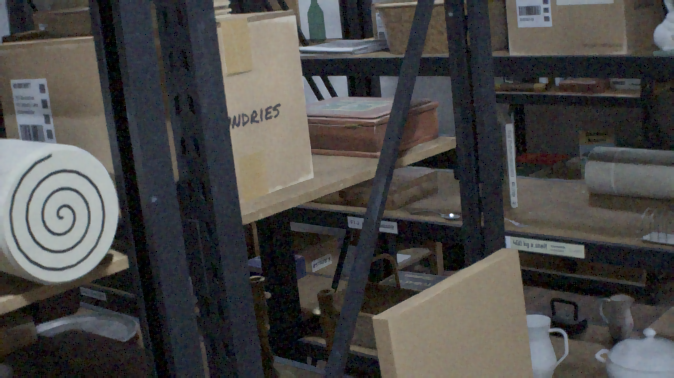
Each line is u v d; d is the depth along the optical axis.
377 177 1.386
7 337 1.918
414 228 2.974
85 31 1.372
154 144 1.048
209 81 1.098
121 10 1.000
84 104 1.319
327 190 1.347
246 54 1.279
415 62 1.401
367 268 1.361
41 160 0.988
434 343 1.406
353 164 1.455
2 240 0.968
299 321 3.478
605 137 5.217
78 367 1.742
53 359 1.792
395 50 2.926
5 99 1.457
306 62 3.098
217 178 1.120
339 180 1.364
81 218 1.030
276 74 1.325
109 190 1.053
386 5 2.873
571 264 5.414
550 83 5.439
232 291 1.152
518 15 2.573
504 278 1.539
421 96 6.404
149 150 1.044
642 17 2.495
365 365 3.272
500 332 1.533
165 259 1.074
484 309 1.499
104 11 1.047
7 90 1.447
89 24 1.365
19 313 1.984
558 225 2.758
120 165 1.068
